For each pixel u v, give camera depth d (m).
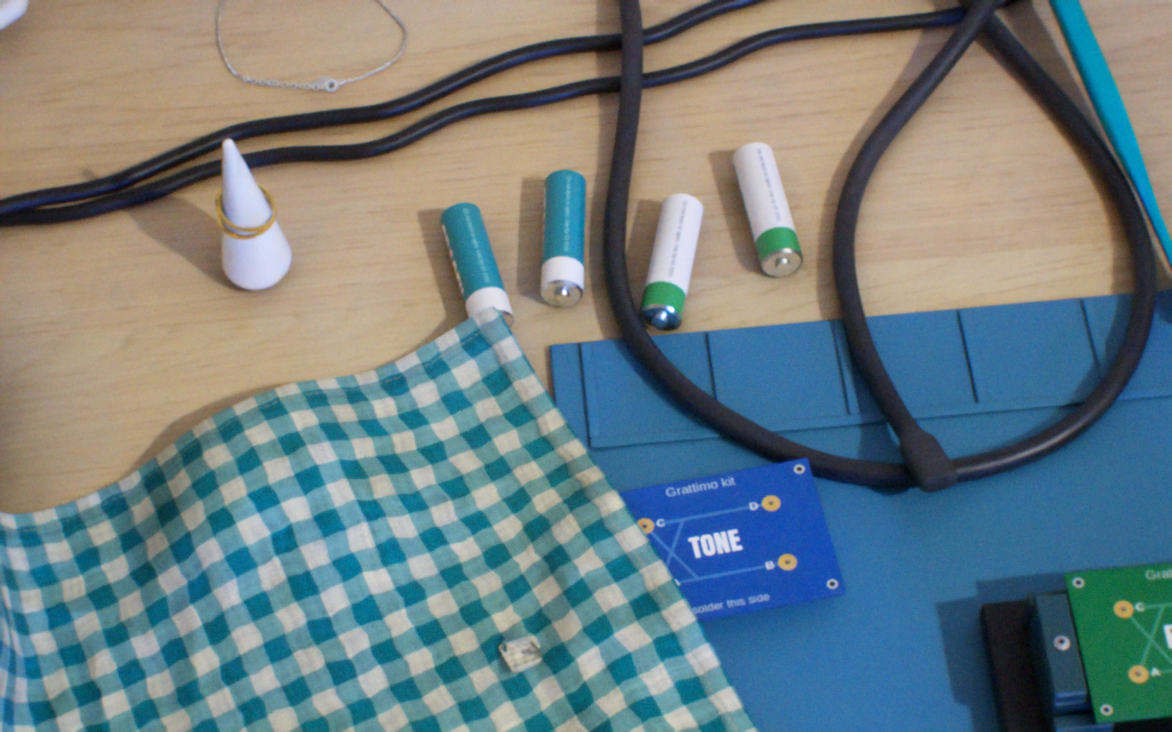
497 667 0.799
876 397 0.843
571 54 0.955
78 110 0.949
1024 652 0.782
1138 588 0.771
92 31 0.973
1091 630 0.763
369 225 0.910
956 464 0.828
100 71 0.960
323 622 0.810
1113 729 0.765
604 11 0.967
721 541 0.811
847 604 0.807
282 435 0.834
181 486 0.833
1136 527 0.820
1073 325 0.868
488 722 0.789
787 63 0.948
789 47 0.953
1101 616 0.766
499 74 0.950
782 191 0.898
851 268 0.879
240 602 0.810
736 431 0.839
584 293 0.888
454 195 0.917
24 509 0.844
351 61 0.957
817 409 0.852
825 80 0.942
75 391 0.872
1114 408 0.847
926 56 0.948
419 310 0.887
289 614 0.810
